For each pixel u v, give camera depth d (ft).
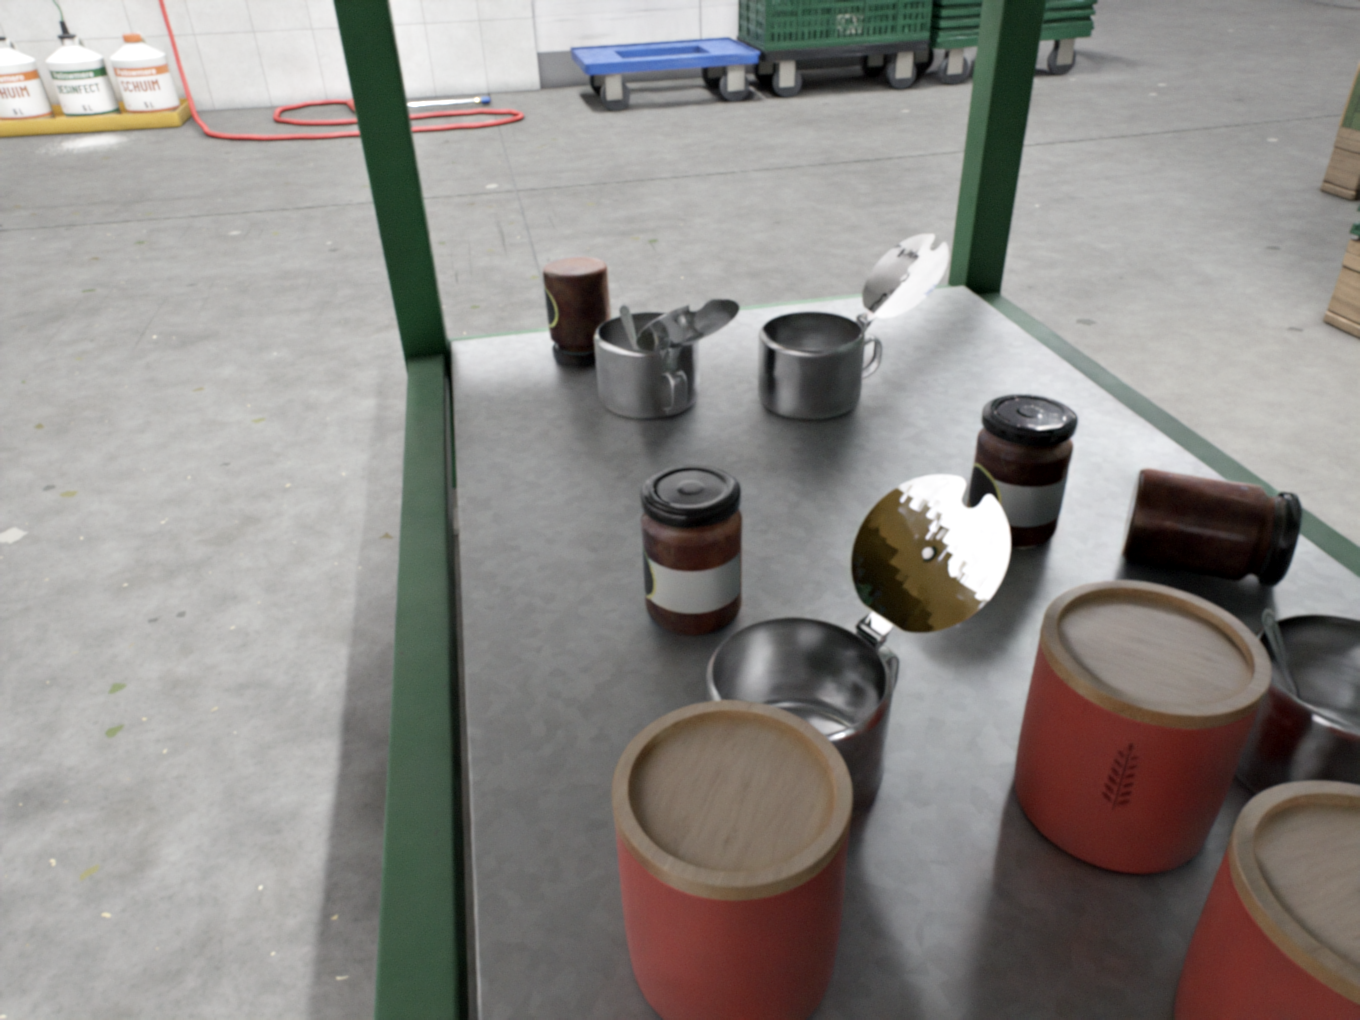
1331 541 2.515
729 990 1.340
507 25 12.326
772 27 12.453
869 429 2.992
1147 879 1.645
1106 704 1.493
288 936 2.553
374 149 3.302
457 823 1.883
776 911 1.262
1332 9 16.084
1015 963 1.527
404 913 1.690
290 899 2.645
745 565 2.421
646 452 2.916
